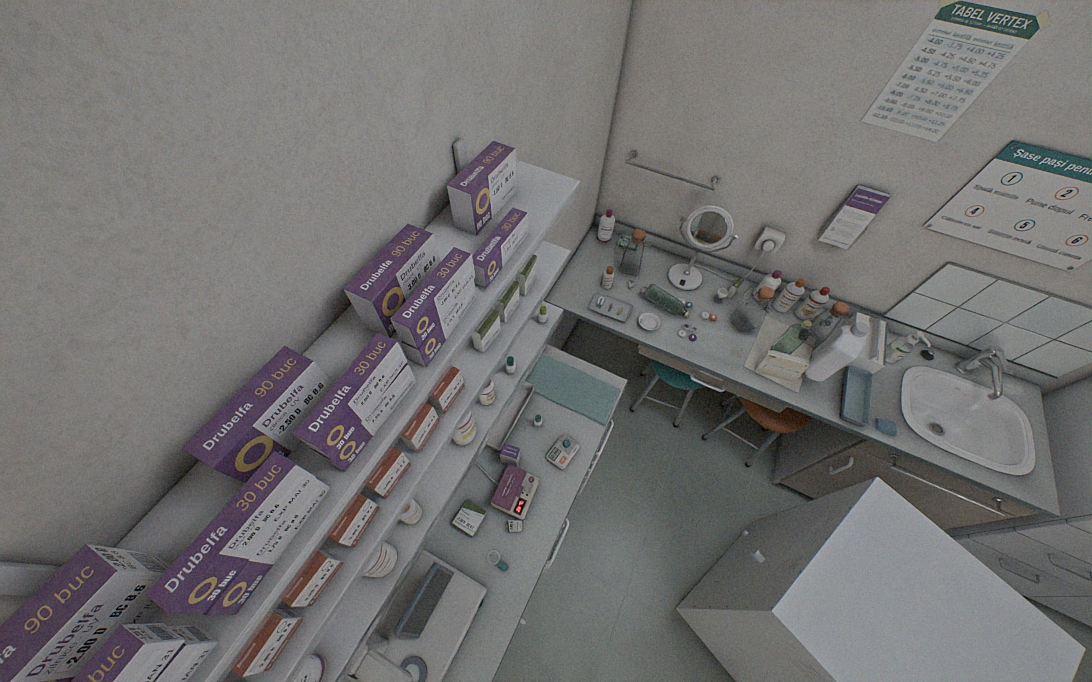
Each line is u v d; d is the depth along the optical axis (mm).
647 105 1493
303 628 606
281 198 494
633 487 2097
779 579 1203
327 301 630
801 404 1525
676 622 1795
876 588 1111
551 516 1167
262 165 458
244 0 381
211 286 461
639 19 1309
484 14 686
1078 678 1722
